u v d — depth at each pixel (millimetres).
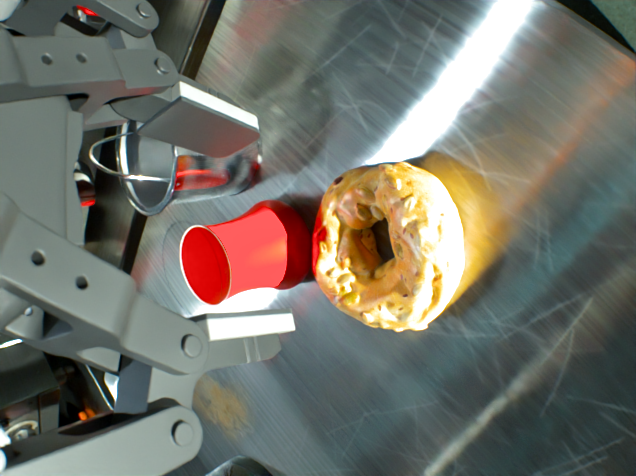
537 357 196
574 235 175
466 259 213
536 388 198
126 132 270
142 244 430
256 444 369
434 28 198
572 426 187
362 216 221
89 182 382
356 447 288
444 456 242
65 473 60
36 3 93
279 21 261
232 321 106
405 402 254
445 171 212
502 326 206
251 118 142
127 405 88
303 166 272
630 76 146
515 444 209
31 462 57
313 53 249
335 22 235
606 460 176
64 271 68
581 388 182
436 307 204
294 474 342
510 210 193
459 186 208
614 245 164
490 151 194
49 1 93
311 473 327
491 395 215
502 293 203
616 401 171
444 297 201
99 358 92
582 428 183
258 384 347
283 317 124
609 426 174
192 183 257
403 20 208
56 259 67
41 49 75
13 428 811
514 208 192
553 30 162
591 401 179
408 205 198
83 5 97
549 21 162
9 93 68
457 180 208
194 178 256
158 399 86
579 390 183
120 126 273
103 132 394
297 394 318
